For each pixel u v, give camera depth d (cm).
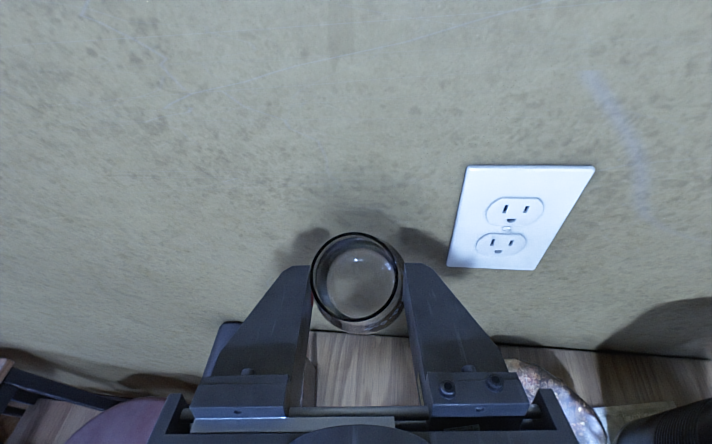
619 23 14.2
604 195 21.7
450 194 23.2
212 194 26.0
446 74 16.7
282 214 27.0
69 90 19.9
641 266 27.2
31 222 32.3
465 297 34.6
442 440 12.0
